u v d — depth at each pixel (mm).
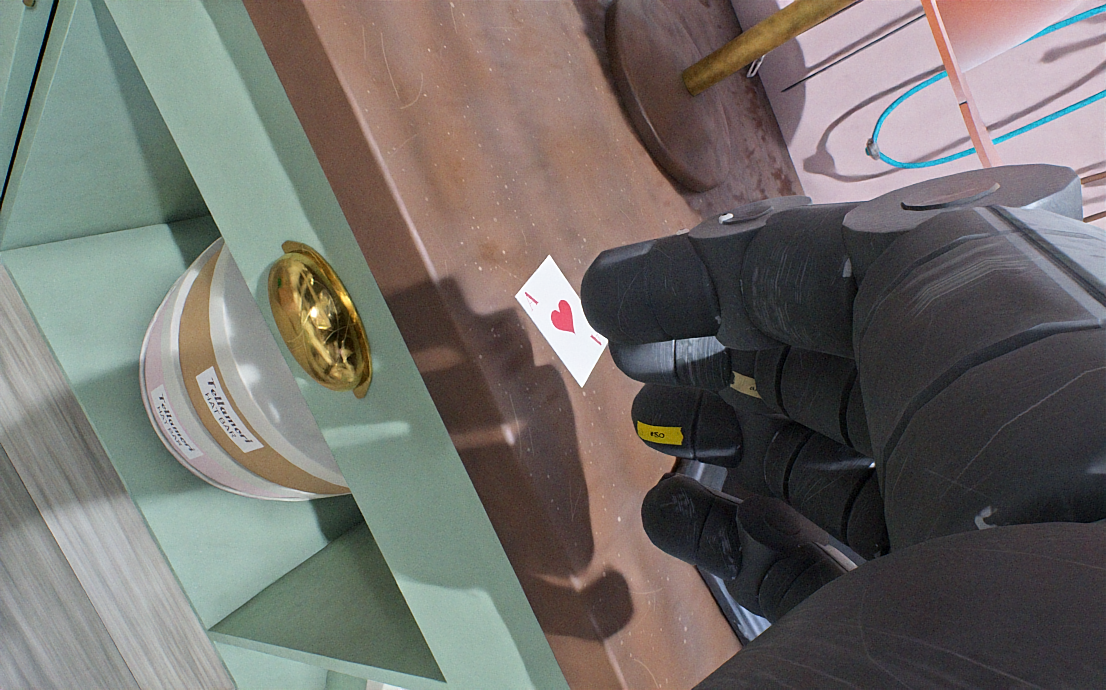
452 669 412
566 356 296
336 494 837
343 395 368
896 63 627
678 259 106
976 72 593
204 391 695
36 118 545
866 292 65
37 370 850
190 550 842
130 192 769
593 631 266
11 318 844
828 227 82
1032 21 316
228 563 873
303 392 396
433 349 262
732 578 167
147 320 875
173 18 333
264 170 333
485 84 305
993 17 307
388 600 665
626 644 276
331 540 993
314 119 254
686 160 441
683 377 145
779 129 705
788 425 149
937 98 618
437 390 270
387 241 254
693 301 105
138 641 857
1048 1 303
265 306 386
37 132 558
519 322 277
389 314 313
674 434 166
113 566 858
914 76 622
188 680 889
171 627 890
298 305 322
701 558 169
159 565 898
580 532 272
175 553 828
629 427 322
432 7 289
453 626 390
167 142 684
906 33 614
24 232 749
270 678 875
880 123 609
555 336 293
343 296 328
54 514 825
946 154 630
